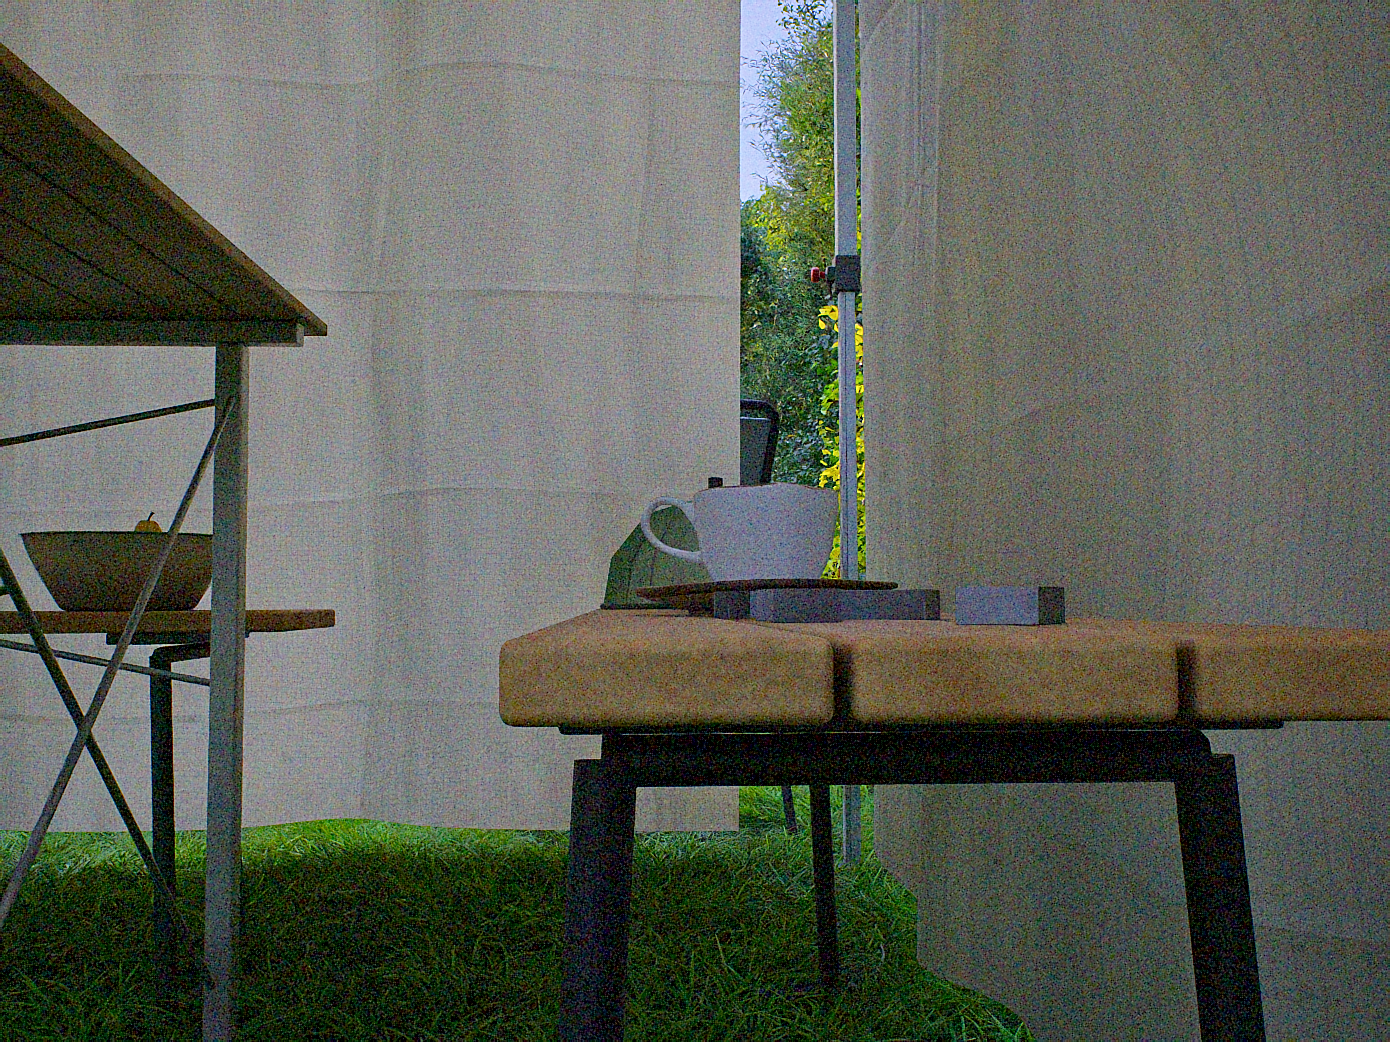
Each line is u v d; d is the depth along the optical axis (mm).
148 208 826
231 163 2095
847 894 1885
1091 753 449
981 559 1220
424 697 2106
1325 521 707
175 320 1149
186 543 1402
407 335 2118
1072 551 991
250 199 2102
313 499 2136
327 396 2145
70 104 679
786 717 323
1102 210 939
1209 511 783
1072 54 989
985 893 1193
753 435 2429
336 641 2149
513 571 2085
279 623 1342
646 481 2108
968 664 326
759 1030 1247
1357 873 690
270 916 1794
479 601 2088
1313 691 330
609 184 2114
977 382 1238
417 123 2108
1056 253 1032
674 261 2125
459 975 1450
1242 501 759
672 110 2138
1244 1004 440
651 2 2123
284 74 2128
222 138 2093
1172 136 810
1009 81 1200
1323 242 702
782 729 422
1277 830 738
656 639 324
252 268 990
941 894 1248
